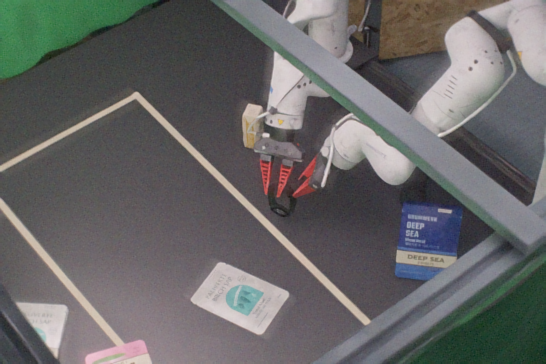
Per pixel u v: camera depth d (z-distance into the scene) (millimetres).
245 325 2007
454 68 1725
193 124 2398
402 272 2069
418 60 3753
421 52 3696
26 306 2021
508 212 958
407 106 2429
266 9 1172
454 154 1010
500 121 3529
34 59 2548
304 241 2153
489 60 1691
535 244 939
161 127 2393
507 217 953
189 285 2078
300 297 2054
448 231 2010
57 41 2579
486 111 3564
